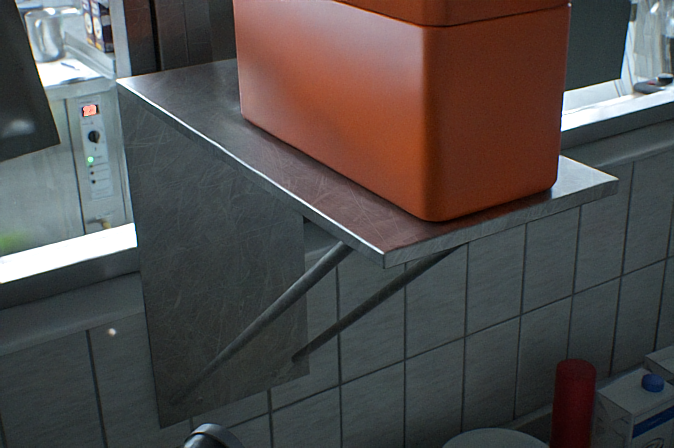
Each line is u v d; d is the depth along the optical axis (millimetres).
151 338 1033
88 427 1039
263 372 1135
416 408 1318
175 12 990
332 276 1152
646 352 1580
